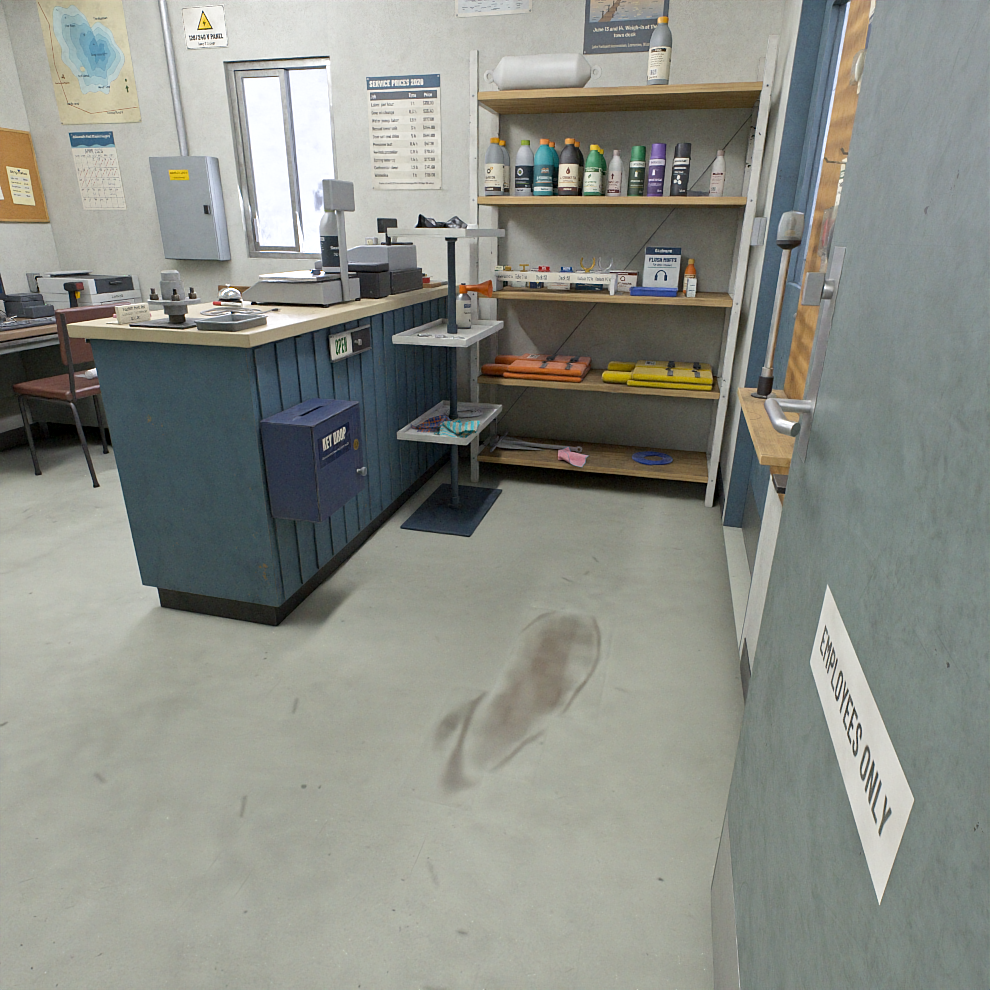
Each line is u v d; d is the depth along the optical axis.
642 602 2.354
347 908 1.282
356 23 3.179
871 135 0.728
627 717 1.796
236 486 1.995
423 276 3.238
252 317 1.956
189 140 3.595
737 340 3.243
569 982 1.160
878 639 0.539
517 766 1.627
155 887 1.317
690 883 1.339
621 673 1.974
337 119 3.361
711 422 3.386
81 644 2.079
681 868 1.371
